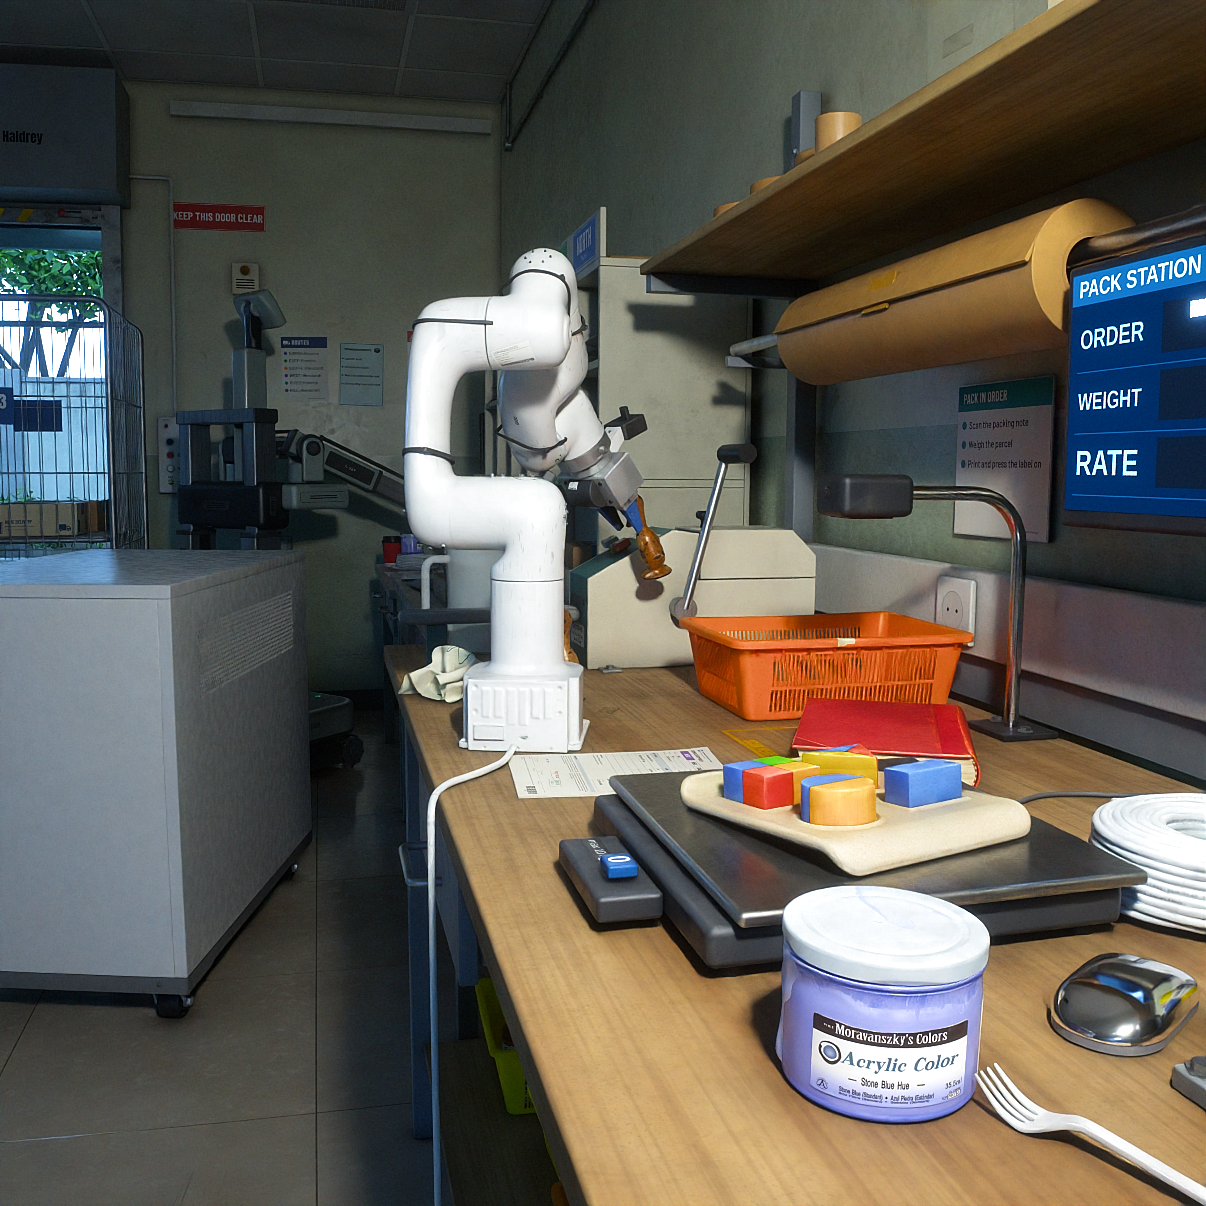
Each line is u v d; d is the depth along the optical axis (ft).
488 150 17.355
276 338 16.932
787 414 6.464
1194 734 3.519
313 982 8.274
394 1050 7.301
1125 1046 1.805
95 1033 7.427
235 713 8.323
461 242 17.415
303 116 16.544
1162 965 1.981
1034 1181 1.485
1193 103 3.146
